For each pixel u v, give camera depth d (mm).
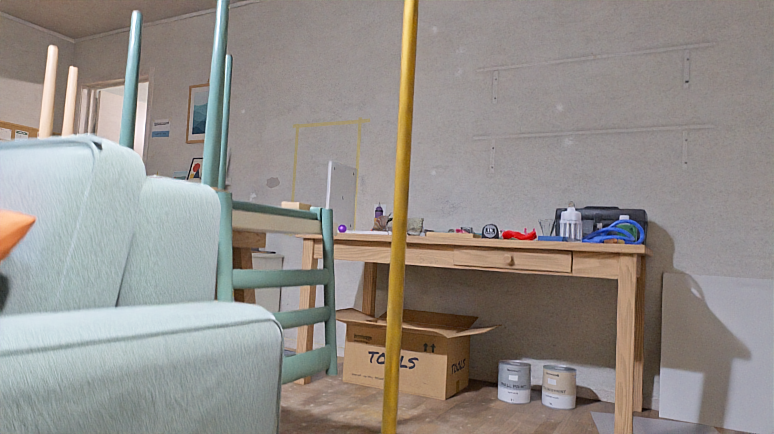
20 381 469
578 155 2876
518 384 2567
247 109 4023
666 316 2582
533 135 2998
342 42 3664
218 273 1053
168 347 610
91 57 4992
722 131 2574
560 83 2952
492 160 3098
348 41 3641
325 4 3759
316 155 3689
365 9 3597
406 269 3298
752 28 2550
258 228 1195
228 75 1553
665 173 2674
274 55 3941
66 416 500
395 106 3428
